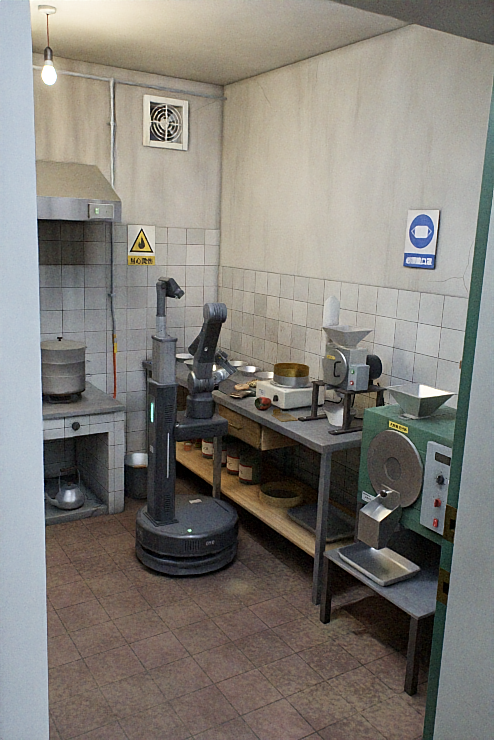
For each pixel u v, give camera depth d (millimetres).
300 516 3607
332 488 3915
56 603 3111
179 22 3253
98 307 4456
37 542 750
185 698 2519
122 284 4515
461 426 1388
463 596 1396
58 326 4337
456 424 1399
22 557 744
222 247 4821
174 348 3263
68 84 4088
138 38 3558
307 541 3354
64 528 3876
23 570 748
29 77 652
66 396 4035
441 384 3141
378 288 3456
